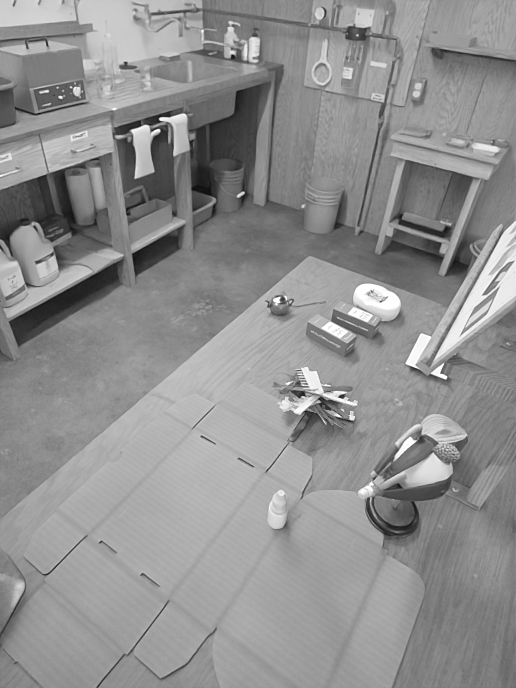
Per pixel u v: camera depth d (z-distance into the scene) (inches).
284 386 29.38
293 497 25.43
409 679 19.47
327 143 118.06
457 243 105.48
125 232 91.41
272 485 25.92
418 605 21.58
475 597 22.10
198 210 117.94
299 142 122.11
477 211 107.00
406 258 115.61
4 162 65.11
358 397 31.51
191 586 21.66
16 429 70.13
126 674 19.06
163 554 22.71
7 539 22.96
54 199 98.46
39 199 99.48
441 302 101.88
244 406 30.18
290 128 121.41
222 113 105.60
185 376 32.11
